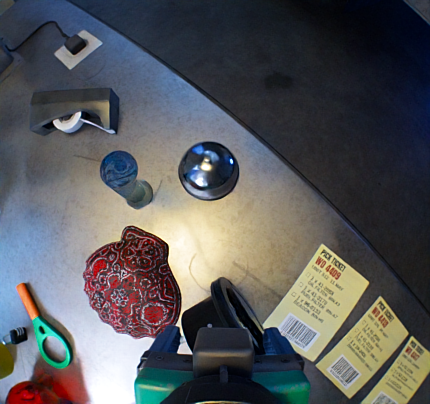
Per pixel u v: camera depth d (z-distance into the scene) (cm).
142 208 37.5
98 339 33.7
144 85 41.6
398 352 32.4
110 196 37.9
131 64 42.6
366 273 35.4
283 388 9.0
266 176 38.3
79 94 35.3
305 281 35.2
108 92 35.7
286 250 36.3
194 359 9.8
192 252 36.3
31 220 37.2
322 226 36.9
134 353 33.3
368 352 32.6
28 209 37.5
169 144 39.4
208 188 34.3
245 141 39.4
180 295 34.8
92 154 39.2
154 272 33.1
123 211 37.4
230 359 9.7
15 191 38.2
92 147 39.5
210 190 34.6
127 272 31.7
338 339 33.4
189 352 33.5
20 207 37.6
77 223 37.1
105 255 33.7
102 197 37.9
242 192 37.9
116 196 37.9
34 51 44.6
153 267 33.3
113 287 31.7
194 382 8.8
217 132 39.7
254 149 39.2
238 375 9.6
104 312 32.7
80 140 39.8
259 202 37.6
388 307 34.0
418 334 32.9
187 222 37.1
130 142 39.5
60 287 35.1
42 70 43.2
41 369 32.2
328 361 32.7
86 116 39.2
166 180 38.3
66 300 34.8
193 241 36.6
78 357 32.9
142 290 31.7
